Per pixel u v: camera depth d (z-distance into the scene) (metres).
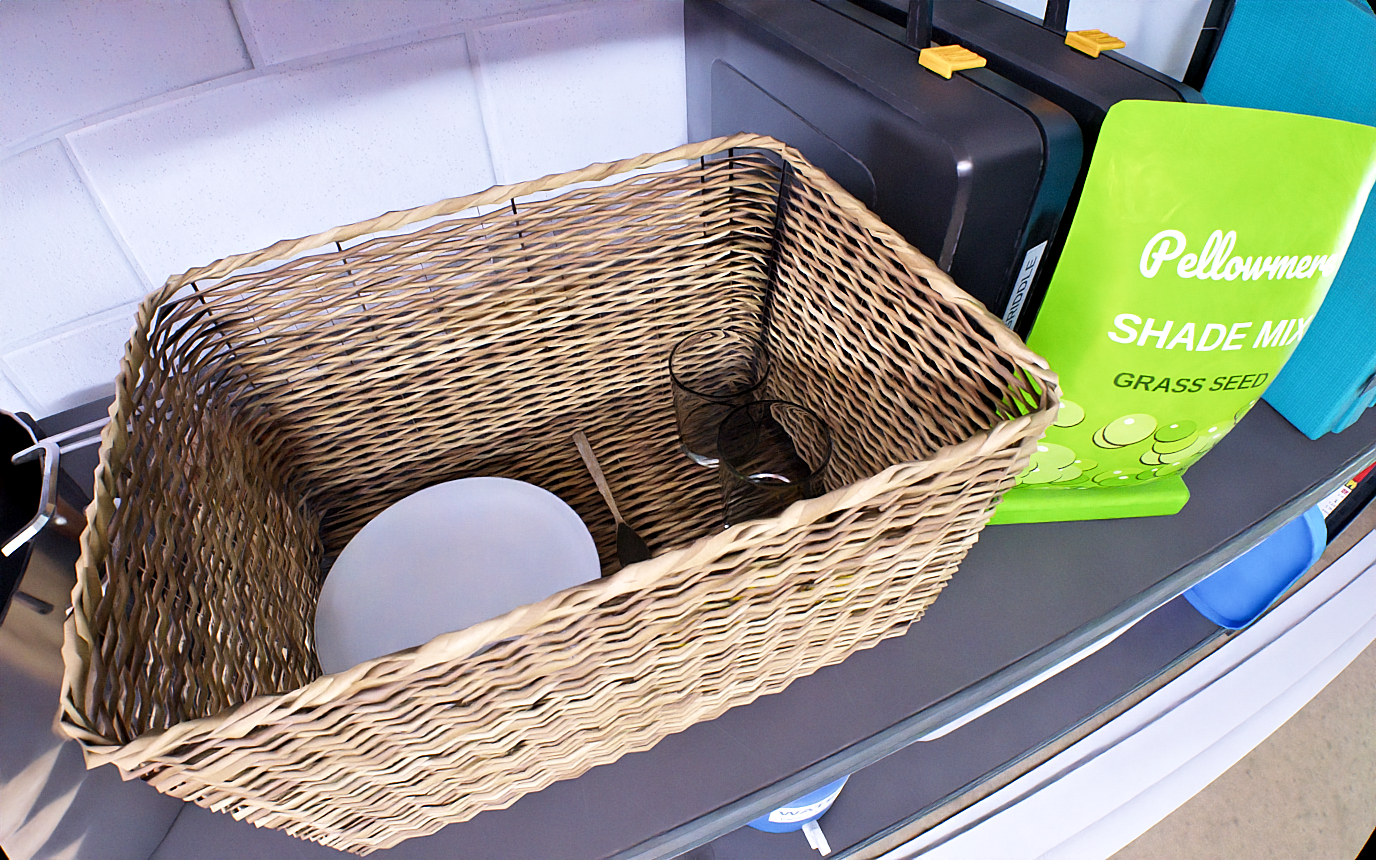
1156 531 0.525
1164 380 0.391
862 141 0.477
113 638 0.253
